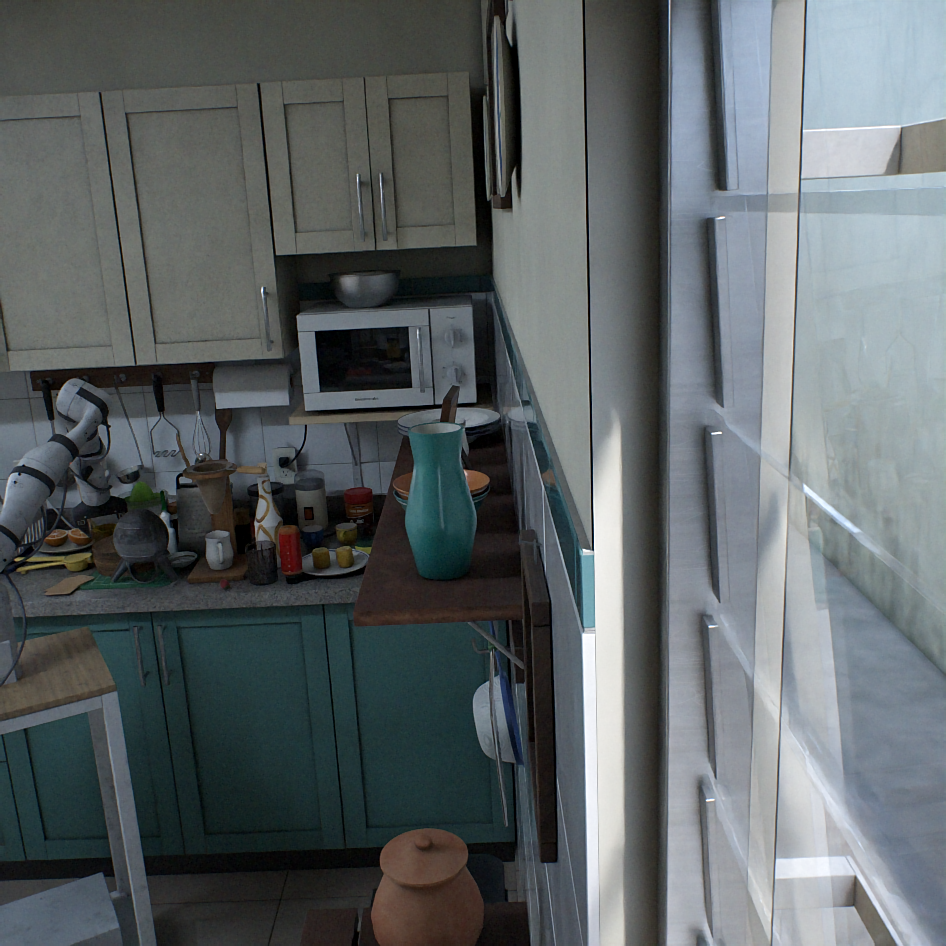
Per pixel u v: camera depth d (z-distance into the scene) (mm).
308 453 3061
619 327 538
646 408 550
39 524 2971
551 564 826
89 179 2545
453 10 2741
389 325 2583
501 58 1062
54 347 2665
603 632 584
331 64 2778
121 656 2614
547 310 825
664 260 512
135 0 2737
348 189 2557
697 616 551
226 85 2486
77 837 2756
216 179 2552
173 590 2557
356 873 2821
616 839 620
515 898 2686
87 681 2115
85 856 2763
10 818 2732
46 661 2223
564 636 719
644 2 496
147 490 2855
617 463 558
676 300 507
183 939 2593
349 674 2616
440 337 2591
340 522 3050
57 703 2045
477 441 2091
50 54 2773
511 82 1083
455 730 2666
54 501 3104
